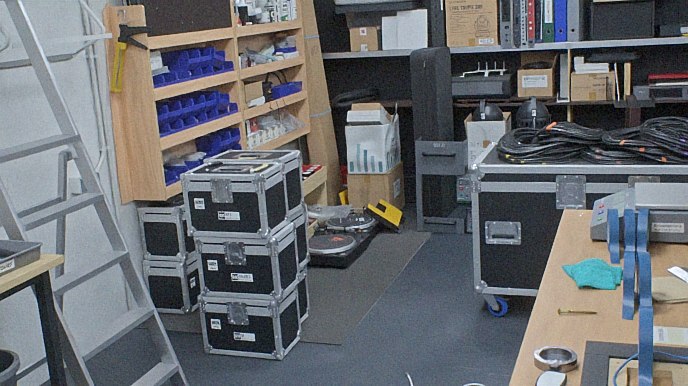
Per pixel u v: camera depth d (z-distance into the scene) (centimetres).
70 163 361.4
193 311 415.6
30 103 336.9
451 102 562.0
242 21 482.3
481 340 359.0
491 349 349.3
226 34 456.6
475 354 345.6
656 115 559.9
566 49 569.0
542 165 358.1
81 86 367.8
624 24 529.3
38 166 342.0
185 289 407.3
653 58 551.7
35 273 239.1
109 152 384.5
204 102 437.7
